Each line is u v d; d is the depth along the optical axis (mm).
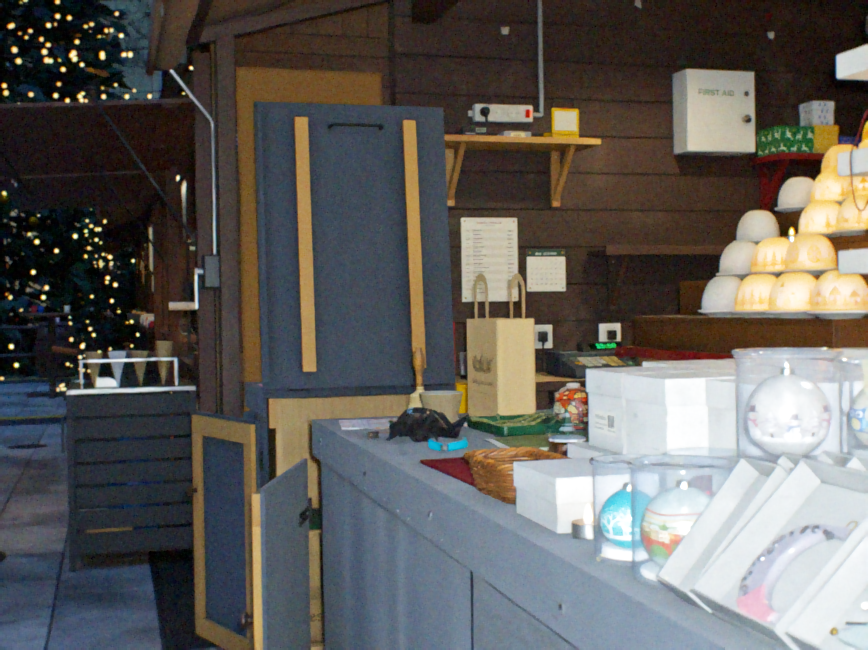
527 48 4159
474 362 2586
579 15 4213
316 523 3550
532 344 2481
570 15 4203
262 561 2160
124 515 5130
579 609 1116
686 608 962
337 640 2456
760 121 4420
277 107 3512
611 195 4254
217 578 3677
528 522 1347
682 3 4326
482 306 4122
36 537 5845
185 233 8457
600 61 4237
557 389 3721
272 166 3490
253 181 3976
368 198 3562
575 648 1163
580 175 4220
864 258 1721
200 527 3742
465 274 4102
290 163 3506
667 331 2563
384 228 3567
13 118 5245
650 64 4292
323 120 3547
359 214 3549
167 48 3490
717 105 4245
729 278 2398
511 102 4144
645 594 1010
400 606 1885
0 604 4531
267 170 3485
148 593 4669
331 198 3530
